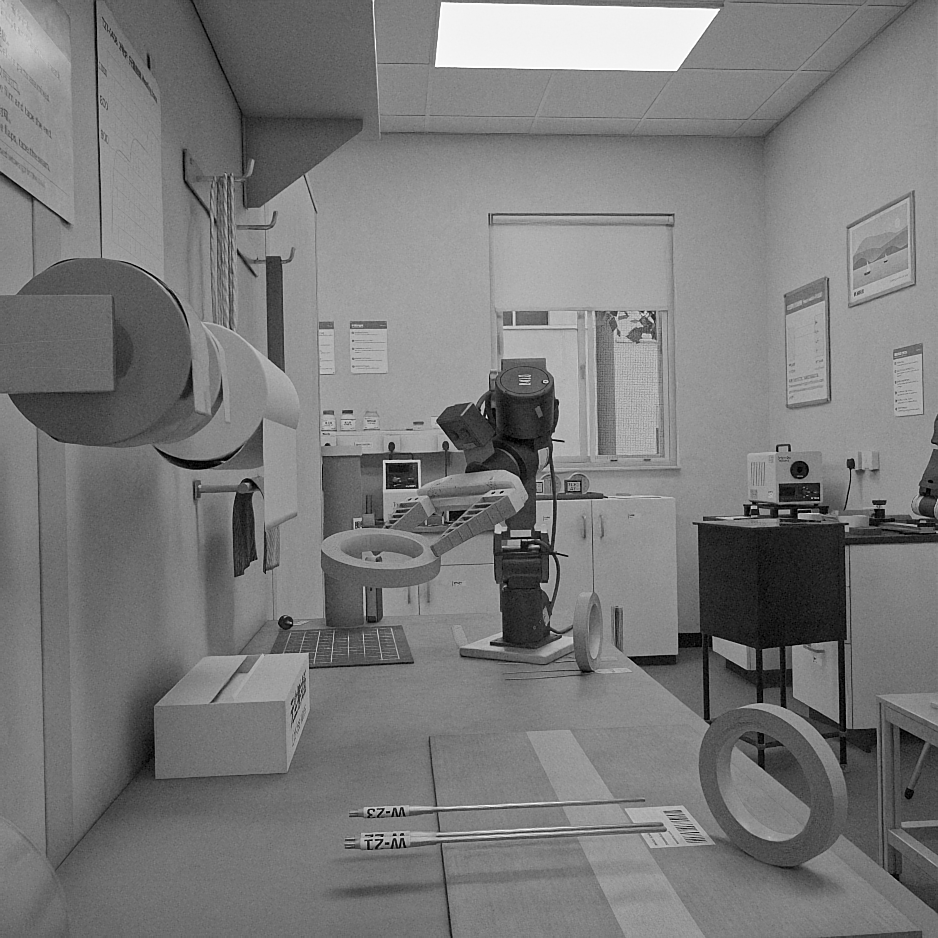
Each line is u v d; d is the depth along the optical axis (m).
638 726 0.944
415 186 4.944
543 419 0.863
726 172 5.094
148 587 0.902
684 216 5.073
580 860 0.628
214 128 1.289
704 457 5.085
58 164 0.673
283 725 0.835
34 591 0.621
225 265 1.101
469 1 3.520
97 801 0.739
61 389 0.442
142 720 0.871
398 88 4.349
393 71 4.162
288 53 1.302
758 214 5.110
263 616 1.653
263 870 0.632
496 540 1.324
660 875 0.603
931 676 3.217
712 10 3.630
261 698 0.843
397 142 4.935
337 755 0.882
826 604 2.975
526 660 1.272
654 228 5.094
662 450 5.173
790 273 4.806
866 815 2.639
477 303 4.974
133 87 0.874
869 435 4.037
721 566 3.057
